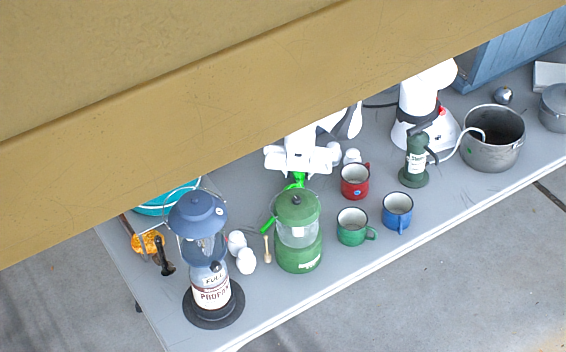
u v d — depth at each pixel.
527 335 2.845
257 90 0.555
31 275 3.114
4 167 0.477
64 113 0.483
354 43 0.579
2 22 0.422
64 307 3.007
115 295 3.034
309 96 0.590
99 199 0.538
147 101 0.505
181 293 2.147
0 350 2.893
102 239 2.307
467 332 2.863
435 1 0.599
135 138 0.520
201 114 0.539
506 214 3.221
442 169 2.412
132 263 2.222
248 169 2.445
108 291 3.048
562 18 2.527
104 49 0.469
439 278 3.025
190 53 0.507
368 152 2.473
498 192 2.343
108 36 0.464
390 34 0.595
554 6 0.696
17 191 0.494
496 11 0.650
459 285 3.000
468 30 0.646
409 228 2.265
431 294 2.978
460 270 3.046
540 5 0.683
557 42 2.652
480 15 0.642
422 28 0.611
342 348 2.841
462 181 2.376
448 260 3.080
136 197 0.560
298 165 2.194
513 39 2.446
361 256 2.206
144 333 2.916
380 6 0.569
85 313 2.985
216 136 0.562
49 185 0.505
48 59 0.452
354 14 0.559
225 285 2.020
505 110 2.412
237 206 2.347
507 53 2.499
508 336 2.846
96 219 0.552
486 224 3.191
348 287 3.015
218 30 0.508
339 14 0.551
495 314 2.909
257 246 2.244
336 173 2.419
